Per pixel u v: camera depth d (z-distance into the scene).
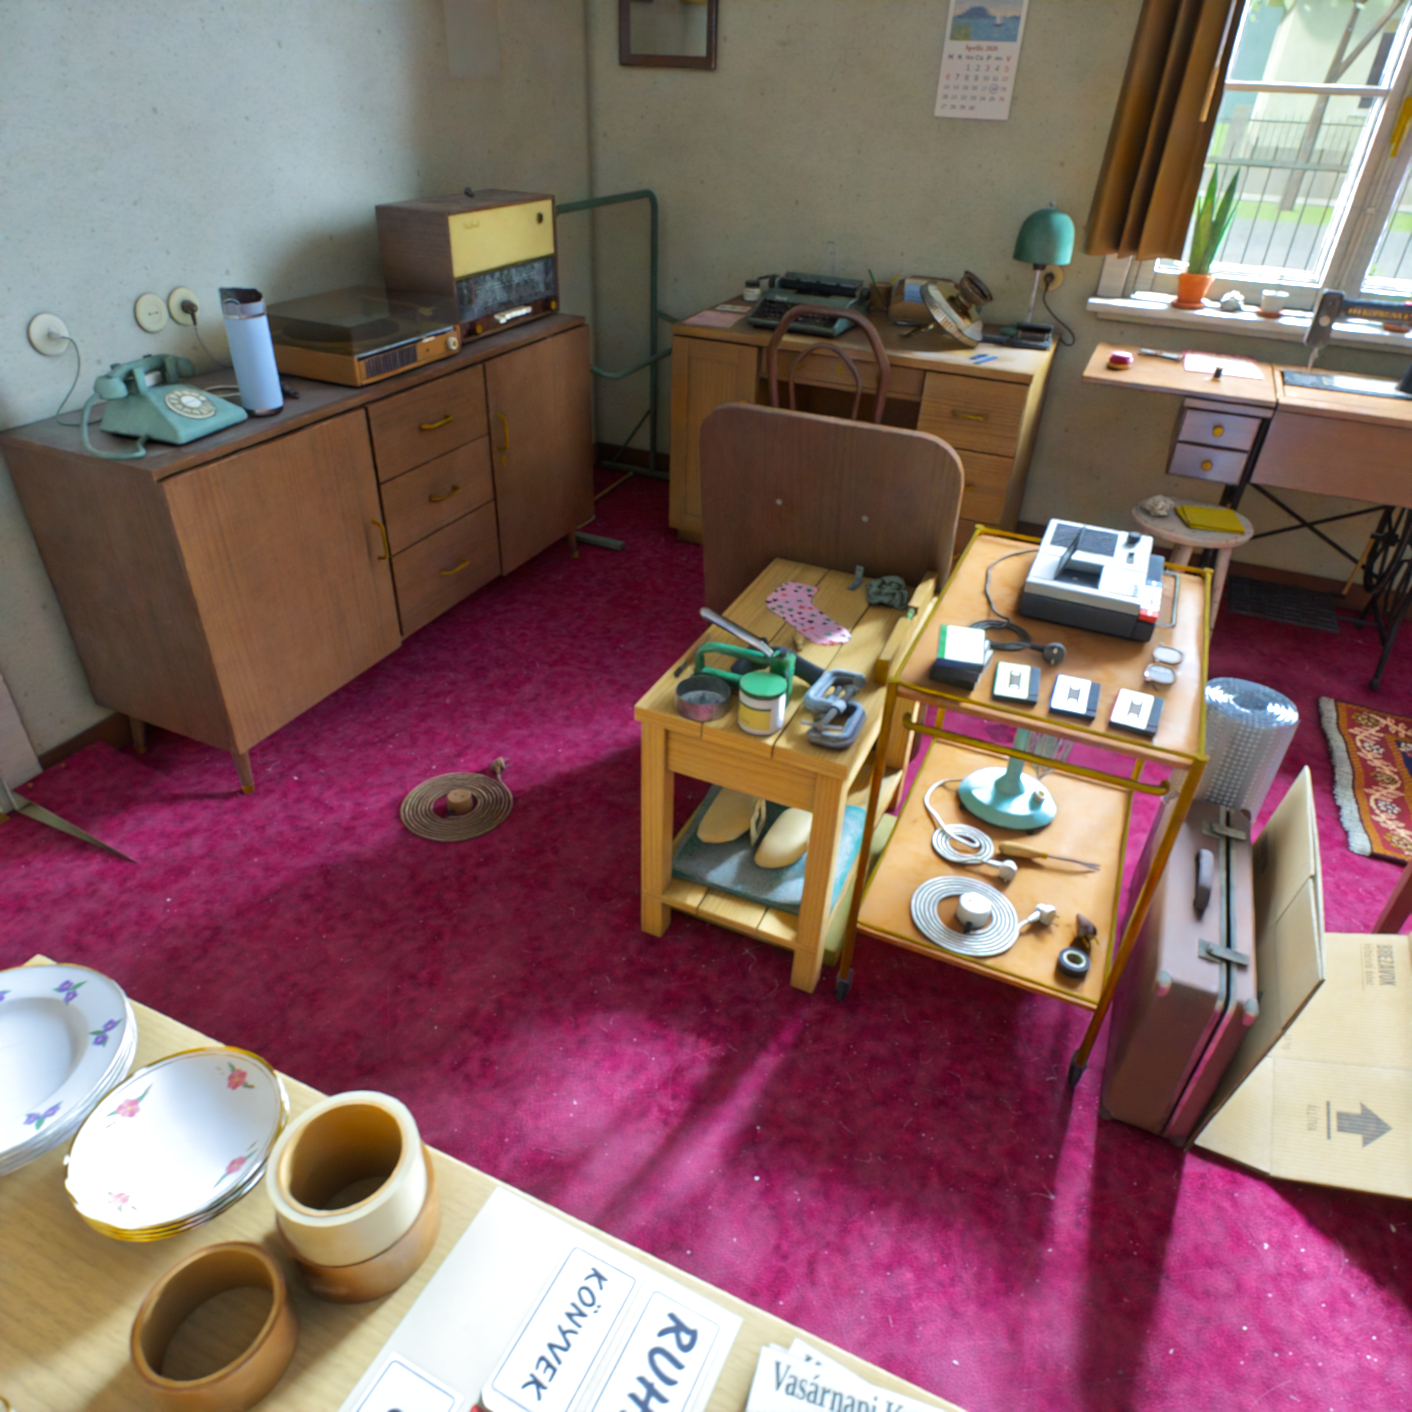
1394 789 2.434
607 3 3.323
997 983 1.877
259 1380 0.591
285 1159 0.636
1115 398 3.273
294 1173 0.652
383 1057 1.693
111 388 1.867
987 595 1.699
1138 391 3.234
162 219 2.167
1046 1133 1.613
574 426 3.086
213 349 2.369
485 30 2.939
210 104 2.200
